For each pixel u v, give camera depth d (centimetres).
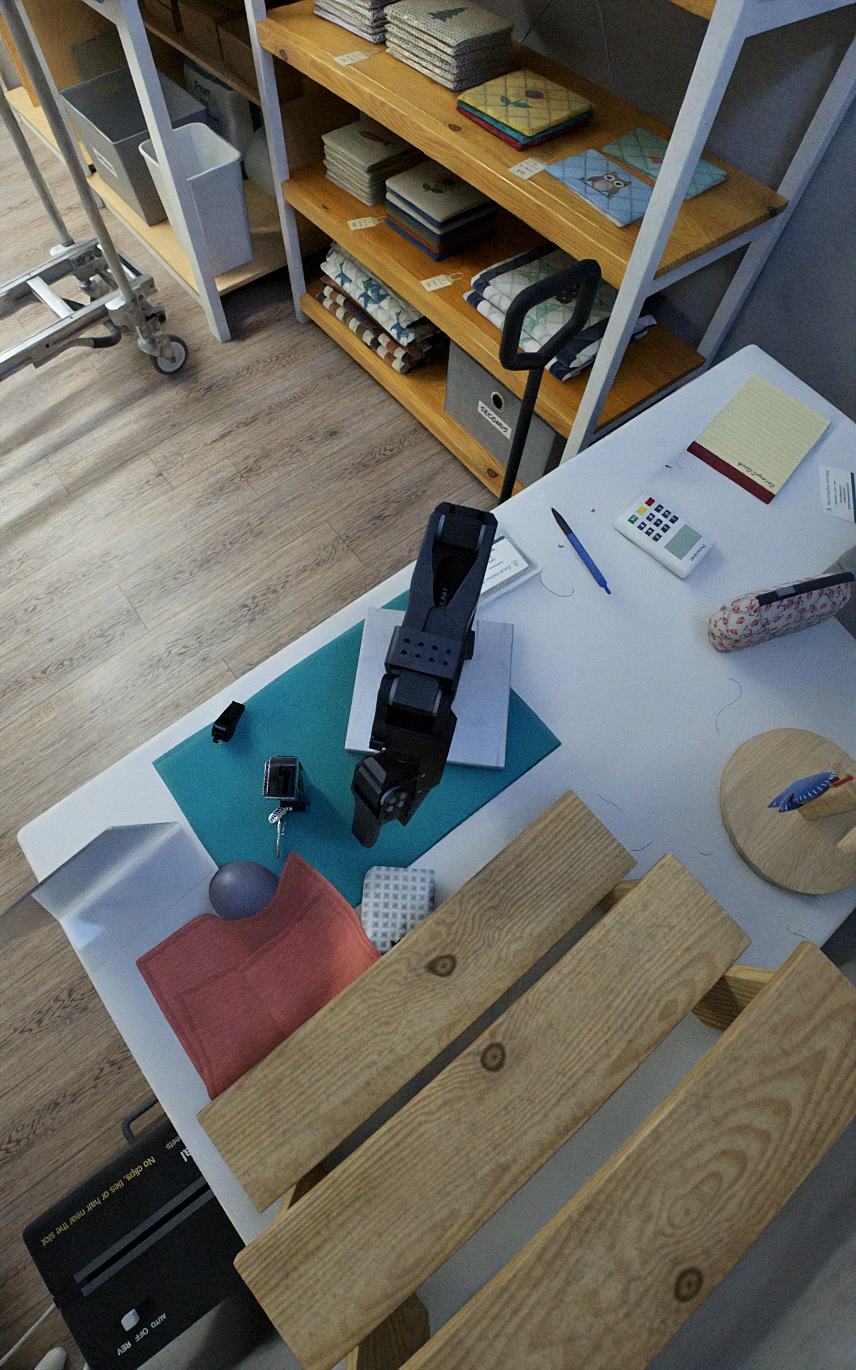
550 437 134.5
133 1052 53.0
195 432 173.7
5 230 211.7
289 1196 41.5
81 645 148.5
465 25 101.0
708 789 62.1
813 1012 34.5
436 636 41.7
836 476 77.5
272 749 63.2
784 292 109.5
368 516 163.0
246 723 64.1
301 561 157.7
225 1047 52.8
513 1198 48.8
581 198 93.1
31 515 162.9
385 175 140.7
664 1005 41.3
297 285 178.2
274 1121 44.7
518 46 114.1
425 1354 28.5
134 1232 68.9
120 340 188.3
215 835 59.9
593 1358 28.2
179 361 179.6
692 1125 32.3
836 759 61.3
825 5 63.9
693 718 65.0
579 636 68.4
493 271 126.0
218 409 177.0
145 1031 53.4
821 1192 37.2
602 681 66.5
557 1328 28.8
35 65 105.9
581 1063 40.0
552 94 100.0
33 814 133.1
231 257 180.0
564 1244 30.2
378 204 146.0
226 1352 74.6
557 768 62.9
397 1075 46.1
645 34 100.1
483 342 127.3
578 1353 28.3
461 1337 28.6
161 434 173.5
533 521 74.1
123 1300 66.3
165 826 56.1
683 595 70.6
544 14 111.7
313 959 55.7
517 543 72.9
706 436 78.7
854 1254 31.8
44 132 217.4
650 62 102.5
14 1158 108.3
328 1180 37.3
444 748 42.9
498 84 101.1
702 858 59.5
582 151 98.9
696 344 131.9
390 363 168.5
